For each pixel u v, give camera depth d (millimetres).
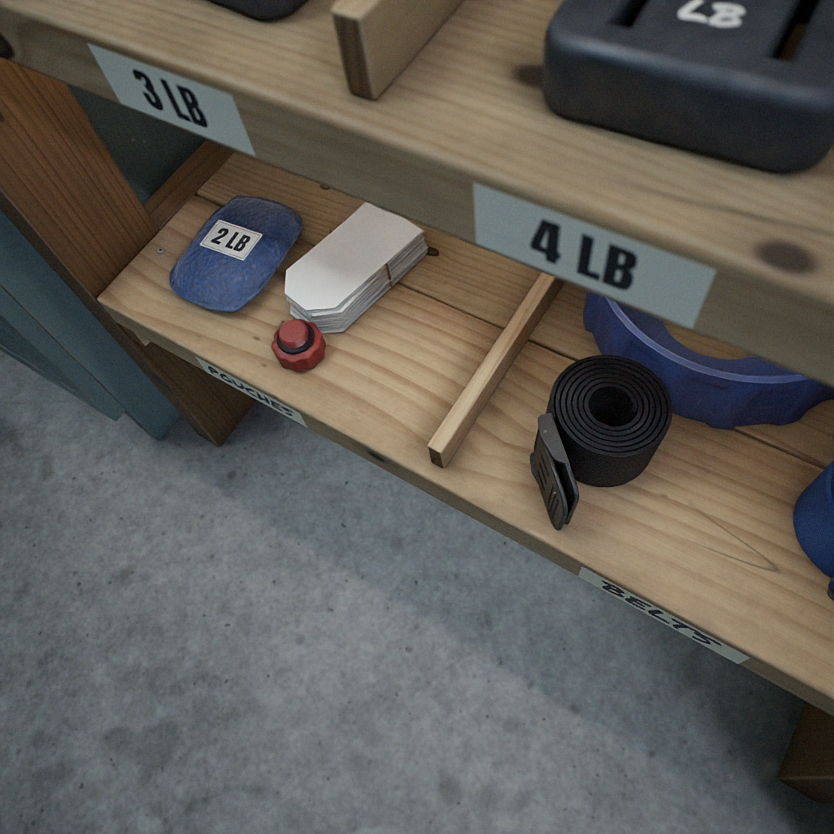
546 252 224
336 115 231
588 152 209
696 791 664
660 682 711
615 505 475
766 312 193
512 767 693
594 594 759
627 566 455
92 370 764
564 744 696
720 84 182
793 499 462
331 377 551
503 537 801
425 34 237
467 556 796
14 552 869
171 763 733
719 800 658
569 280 230
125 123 664
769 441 484
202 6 269
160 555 843
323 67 243
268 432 903
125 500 883
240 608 801
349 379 548
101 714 765
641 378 460
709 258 189
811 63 178
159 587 824
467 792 687
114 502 884
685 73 184
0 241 609
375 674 749
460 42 240
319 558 816
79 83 308
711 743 681
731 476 474
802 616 428
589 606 754
